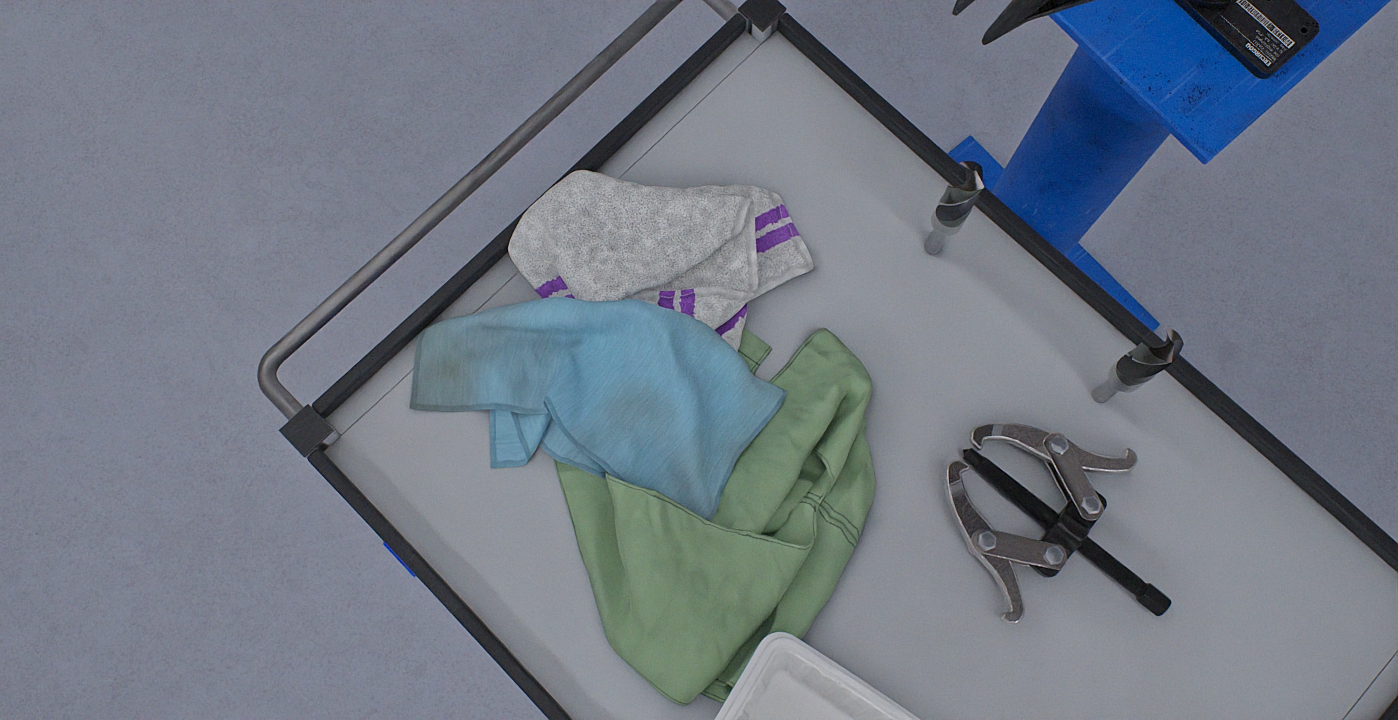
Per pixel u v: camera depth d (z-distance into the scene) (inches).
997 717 36.69
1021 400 39.25
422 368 39.34
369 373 38.89
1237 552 38.03
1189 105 40.87
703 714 36.64
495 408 38.32
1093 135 48.86
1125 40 41.49
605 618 36.91
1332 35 41.57
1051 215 56.00
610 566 37.54
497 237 39.86
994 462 38.71
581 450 36.91
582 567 37.75
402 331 38.98
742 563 36.73
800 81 42.18
